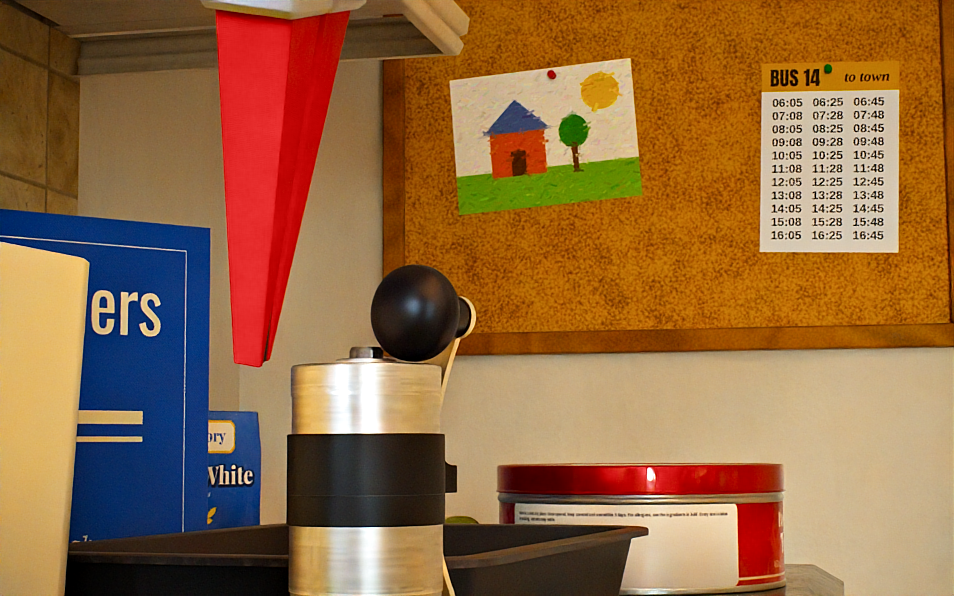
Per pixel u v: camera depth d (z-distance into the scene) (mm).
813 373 1757
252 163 335
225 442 1324
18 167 1385
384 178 1864
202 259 1117
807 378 1758
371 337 1868
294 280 1894
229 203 340
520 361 1828
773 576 1067
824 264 1756
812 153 1769
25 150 1398
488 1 1866
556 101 1836
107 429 1063
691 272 1786
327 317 1881
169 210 1717
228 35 324
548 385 1818
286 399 1883
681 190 1797
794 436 1755
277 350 1891
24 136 1397
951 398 1724
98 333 1065
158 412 1087
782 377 1764
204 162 1813
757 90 1789
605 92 1825
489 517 1818
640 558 1027
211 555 700
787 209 1769
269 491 1876
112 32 1596
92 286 1065
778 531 1080
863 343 1731
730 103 1794
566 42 1841
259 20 322
